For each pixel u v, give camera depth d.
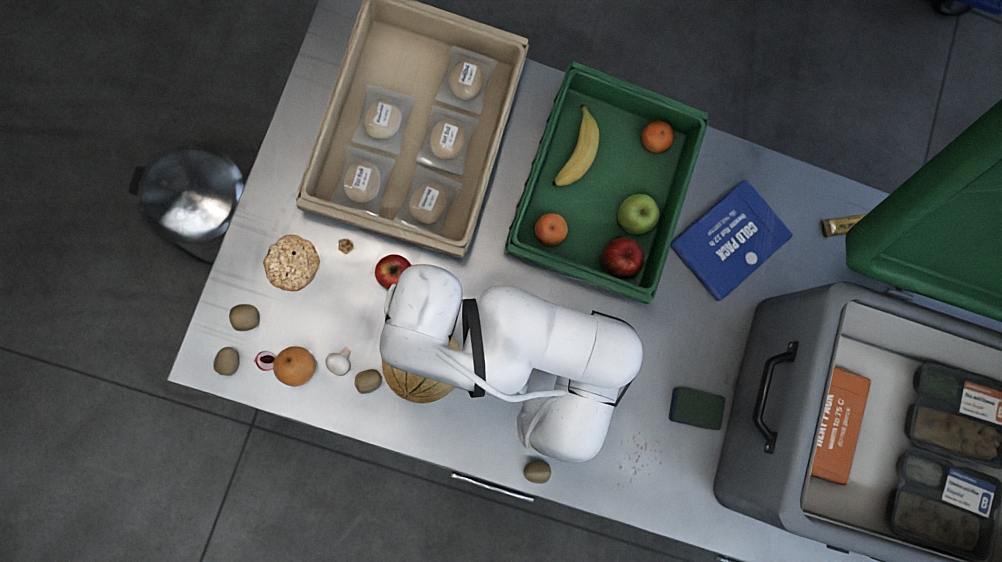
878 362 1.473
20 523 2.013
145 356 2.115
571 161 1.428
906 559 1.186
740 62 2.513
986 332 1.260
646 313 1.453
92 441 2.066
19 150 2.138
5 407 2.045
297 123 1.401
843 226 1.523
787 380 1.271
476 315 0.840
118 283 2.130
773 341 1.364
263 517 2.105
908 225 1.106
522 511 2.213
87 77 2.193
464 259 1.414
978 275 1.214
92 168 2.161
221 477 2.103
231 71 2.257
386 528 2.150
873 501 1.433
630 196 1.417
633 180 1.471
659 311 1.457
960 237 1.150
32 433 2.047
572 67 1.406
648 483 1.409
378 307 1.378
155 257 2.154
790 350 1.281
